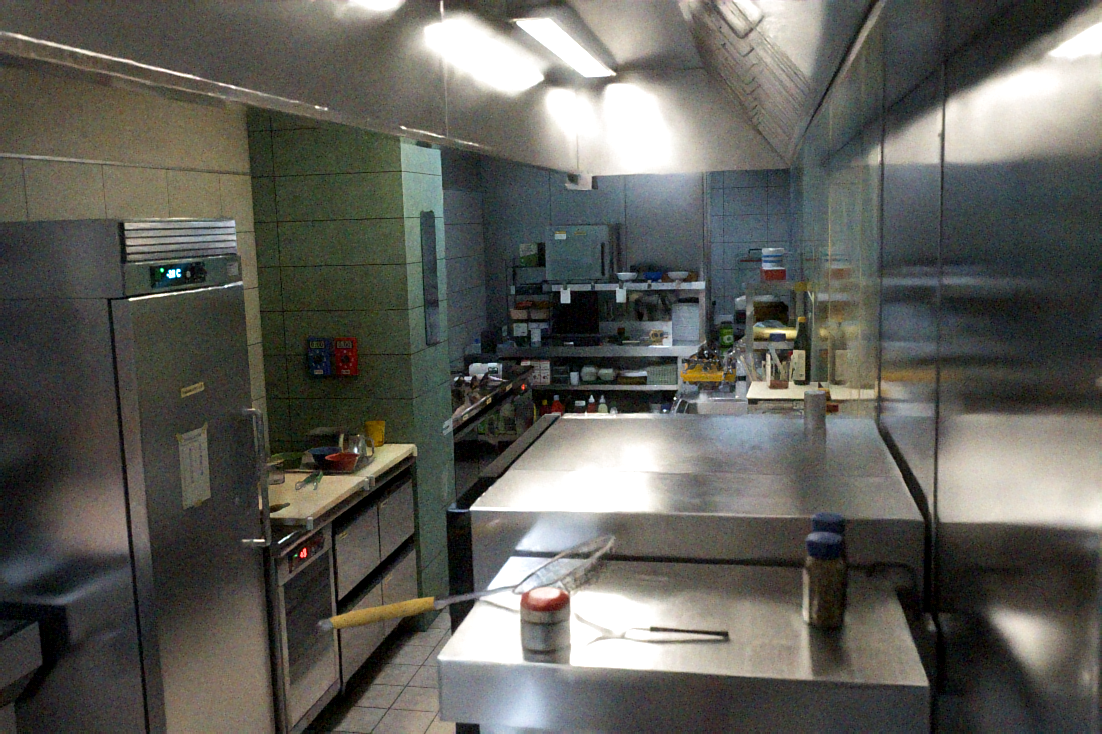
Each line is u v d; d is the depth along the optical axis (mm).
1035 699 916
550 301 8495
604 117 4582
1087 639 759
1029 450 935
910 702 1118
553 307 8501
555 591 1252
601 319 8462
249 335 4639
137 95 3816
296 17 1847
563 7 3109
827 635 1251
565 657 1212
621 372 8400
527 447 2035
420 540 4743
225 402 3123
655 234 8246
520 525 1587
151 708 2813
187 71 1496
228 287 3141
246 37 1668
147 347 2727
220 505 3093
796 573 1469
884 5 963
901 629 1262
